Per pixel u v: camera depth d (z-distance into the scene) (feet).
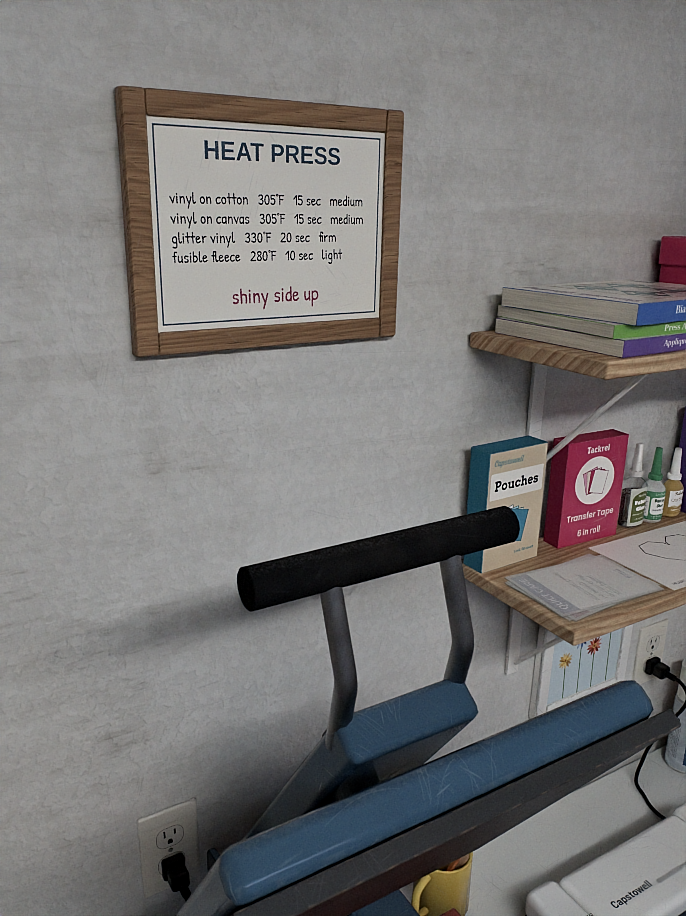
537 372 3.276
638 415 3.742
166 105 2.183
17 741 2.548
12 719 2.518
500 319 2.985
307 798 2.122
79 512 2.444
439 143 2.752
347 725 1.902
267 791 3.175
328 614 1.838
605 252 3.325
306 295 2.596
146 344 2.349
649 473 3.747
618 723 1.979
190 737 2.903
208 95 2.235
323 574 1.799
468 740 3.755
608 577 3.173
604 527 3.577
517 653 3.724
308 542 2.936
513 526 2.088
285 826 1.573
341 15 2.439
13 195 2.105
